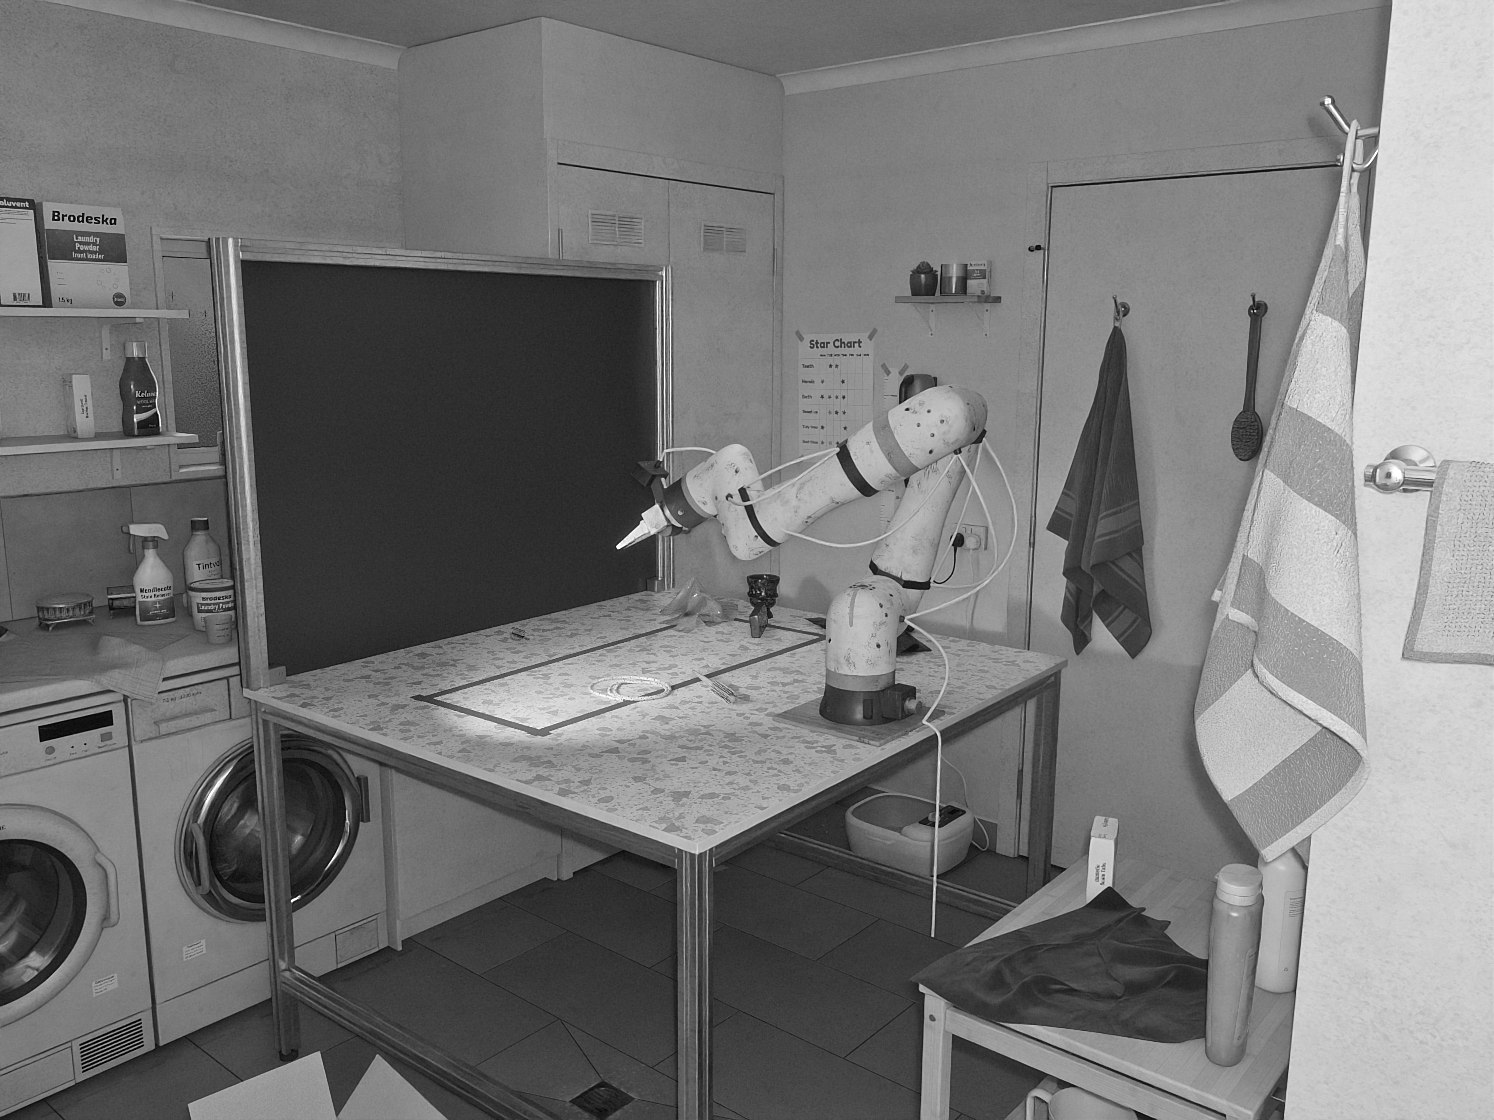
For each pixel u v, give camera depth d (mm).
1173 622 3344
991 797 3790
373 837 3089
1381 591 1121
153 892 2663
